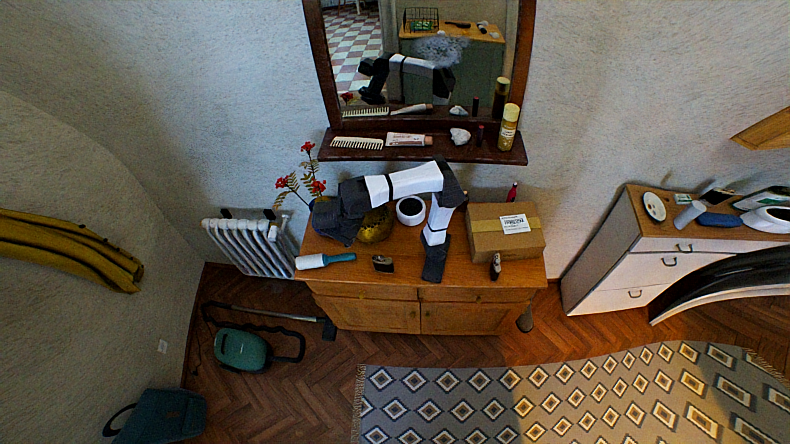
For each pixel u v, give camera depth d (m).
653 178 1.074
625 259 1.146
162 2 0.620
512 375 1.648
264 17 0.684
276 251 1.556
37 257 0.837
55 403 1.031
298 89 0.927
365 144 0.989
